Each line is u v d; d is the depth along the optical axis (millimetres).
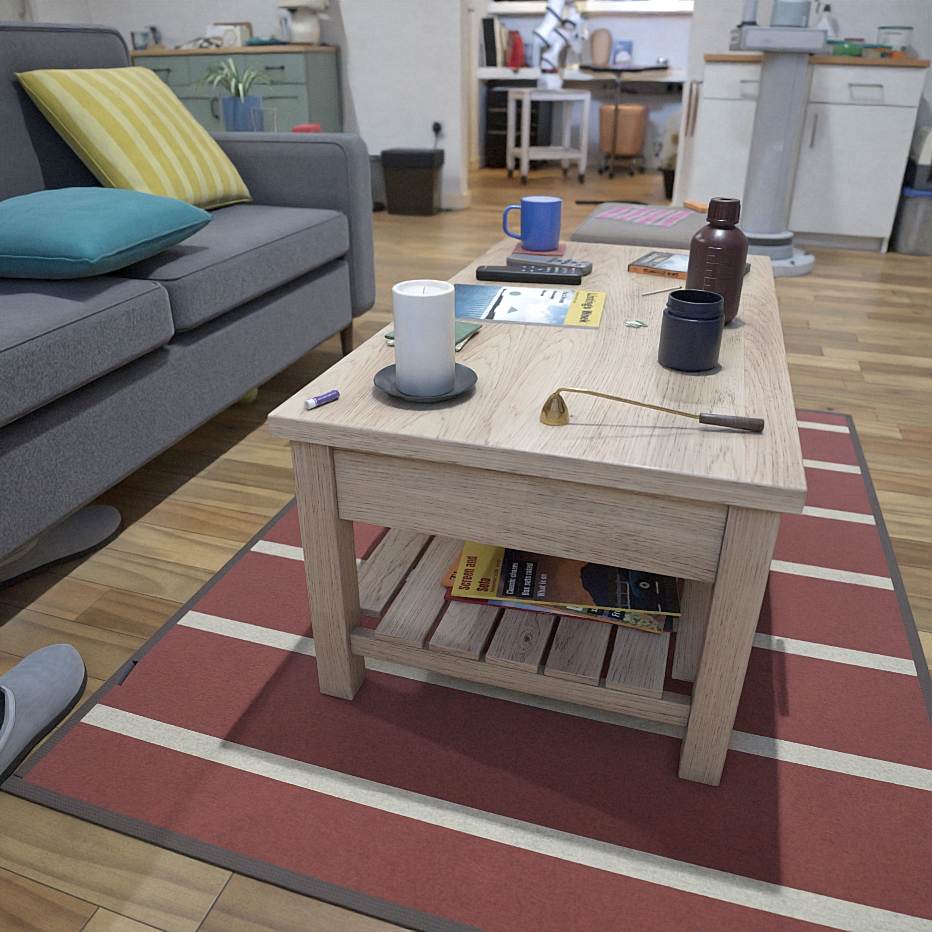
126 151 1622
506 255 1517
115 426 1273
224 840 835
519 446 765
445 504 845
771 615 1182
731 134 3477
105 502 1493
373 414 833
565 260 1403
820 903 767
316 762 932
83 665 1056
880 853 816
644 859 816
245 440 1739
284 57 3952
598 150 6411
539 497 805
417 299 813
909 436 1764
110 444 1268
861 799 879
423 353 841
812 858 813
